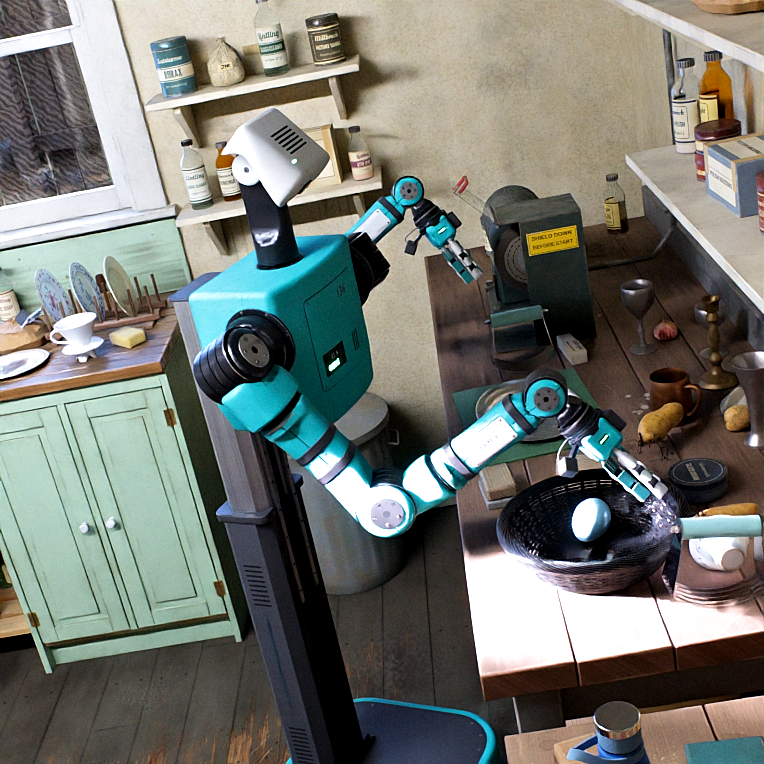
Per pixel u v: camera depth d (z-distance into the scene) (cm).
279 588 219.2
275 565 217.3
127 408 309.3
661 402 215.3
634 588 173.7
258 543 214.9
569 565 168.5
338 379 195.7
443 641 320.6
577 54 332.2
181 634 342.7
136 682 330.5
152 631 342.2
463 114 338.7
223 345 174.1
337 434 181.9
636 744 112.6
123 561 328.0
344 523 339.7
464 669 307.6
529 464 215.2
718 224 185.8
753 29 152.3
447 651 316.1
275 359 185.9
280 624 222.0
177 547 326.5
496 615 174.1
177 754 298.3
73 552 327.0
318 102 337.1
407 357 368.9
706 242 179.9
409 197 244.8
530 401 176.1
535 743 150.4
